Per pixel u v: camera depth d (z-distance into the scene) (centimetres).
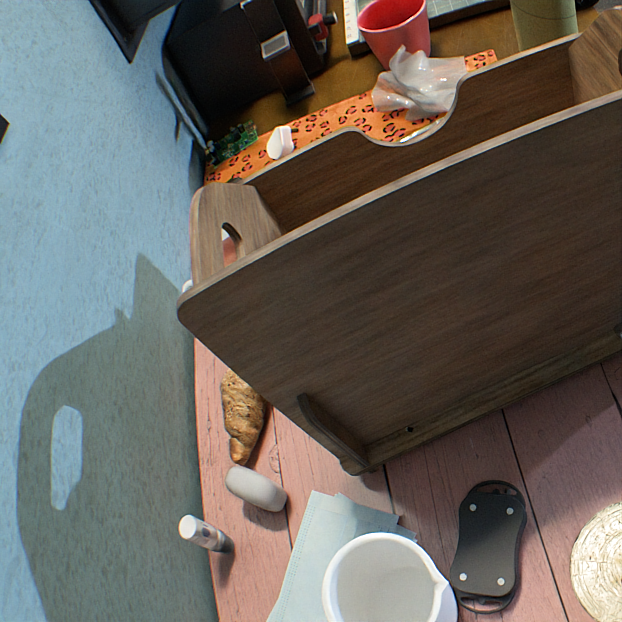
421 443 61.7
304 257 38.8
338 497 62.0
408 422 62.0
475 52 90.8
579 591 57.4
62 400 43.4
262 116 90.0
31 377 39.2
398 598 57.1
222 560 60.5
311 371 48.6
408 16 88.9
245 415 63.6
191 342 73.6
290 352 45.5
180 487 61.5
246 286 38.1
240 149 86.4
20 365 37.9
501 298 52.5
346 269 41.6
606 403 65.2
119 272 58.5
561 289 55.3
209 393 69.0
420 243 43.0
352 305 44.8
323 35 87.9
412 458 64.1
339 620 46.1
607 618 56.2
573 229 49.3
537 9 66.5
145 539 51.3
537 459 63.2
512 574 56.8
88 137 53.2
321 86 91.3
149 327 63.5
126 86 63.0
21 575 31.8
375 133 84.7
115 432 51.5
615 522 59.9
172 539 56.3
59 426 42.1
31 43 43.0
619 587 57.2
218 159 85.0
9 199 38.7
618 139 43.2
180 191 78.4
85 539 41.4
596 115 40.4
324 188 63.3
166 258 71.1
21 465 35.4
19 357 37.9
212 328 39.4
